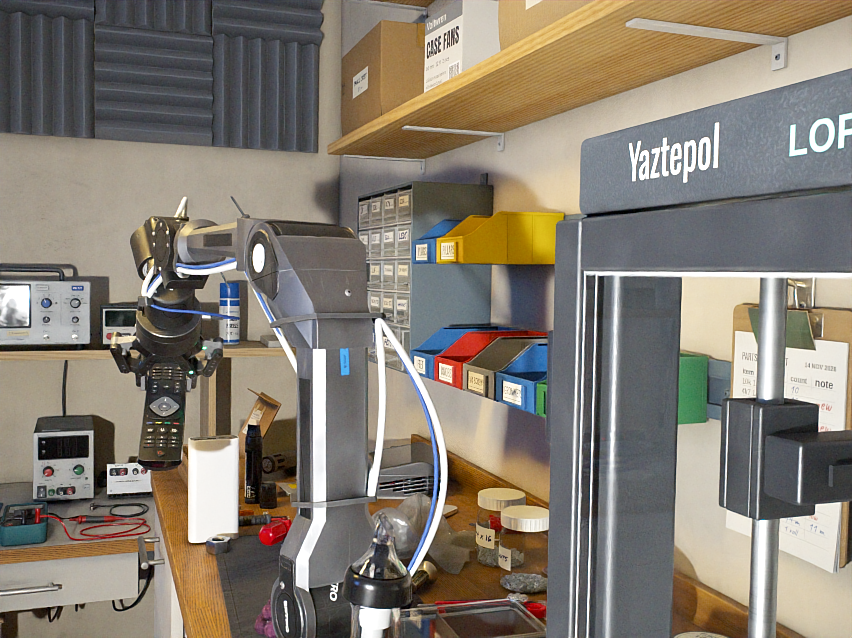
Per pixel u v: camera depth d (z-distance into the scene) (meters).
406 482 1.542
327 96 2.536
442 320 1.537
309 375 0.686
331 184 2.553
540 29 0.991
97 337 2.355
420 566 1.119
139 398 2.399
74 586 1.793
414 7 1.860
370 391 2.267
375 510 1.470
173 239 0.929
